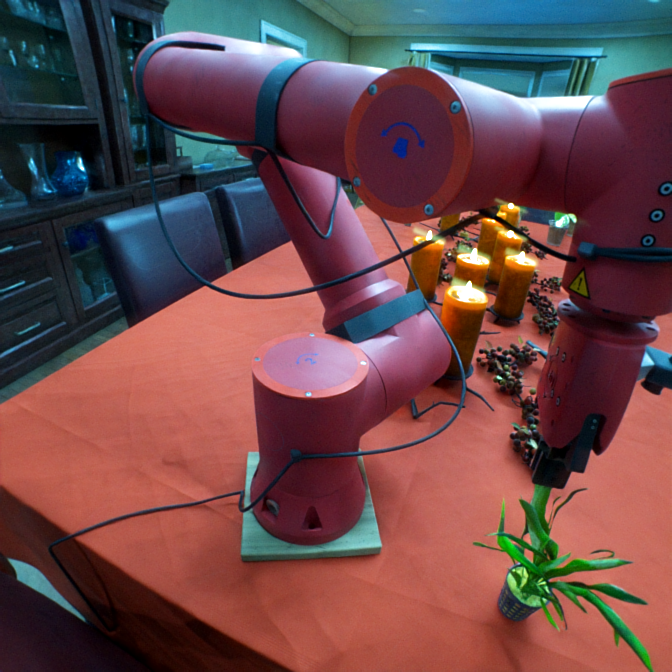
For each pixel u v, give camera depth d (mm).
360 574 432
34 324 1941
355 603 402
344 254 464
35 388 679
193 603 388
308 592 410
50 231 1903
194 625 394
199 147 3454
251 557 432
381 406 421
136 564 419
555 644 365
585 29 4818
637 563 441
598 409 261
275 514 448
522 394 742
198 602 390
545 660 353
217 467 559
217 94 290
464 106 163
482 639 370
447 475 566
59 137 2184
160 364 772
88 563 469
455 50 5487
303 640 365
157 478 532
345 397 358
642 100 191
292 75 243
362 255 470
